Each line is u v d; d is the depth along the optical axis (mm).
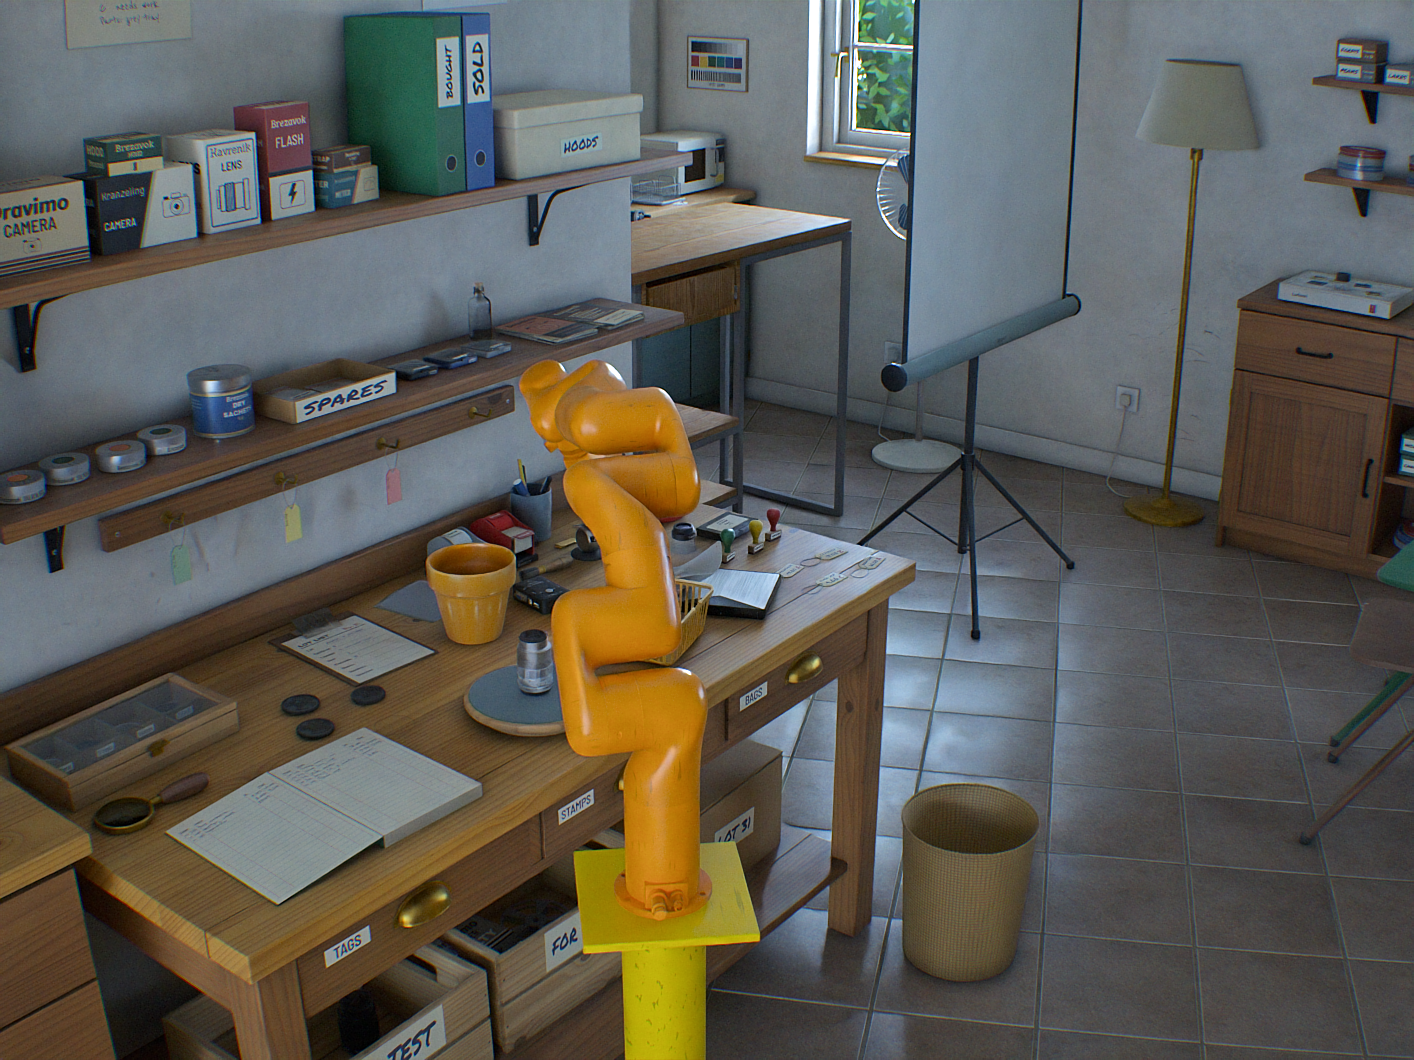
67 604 2225
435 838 1966
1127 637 4375
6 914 1725
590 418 2070
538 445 3012
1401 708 3950
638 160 2721
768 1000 2877
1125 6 5115
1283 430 4757
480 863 2087
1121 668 4191
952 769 3690
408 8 2507
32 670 2196
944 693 4058
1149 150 5217
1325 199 4901
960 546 4679
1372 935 3023
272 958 1750
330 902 1826
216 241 2052
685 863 1960
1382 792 3554
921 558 4917
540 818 2183
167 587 2371
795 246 4703
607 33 2911
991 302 4396
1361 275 4900
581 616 1884
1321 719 3903
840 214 6029
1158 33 5075
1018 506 4699
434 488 2808
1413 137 4669
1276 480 4816
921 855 2865
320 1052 2441
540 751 2181
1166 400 5443
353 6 2414
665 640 1918
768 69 6032
